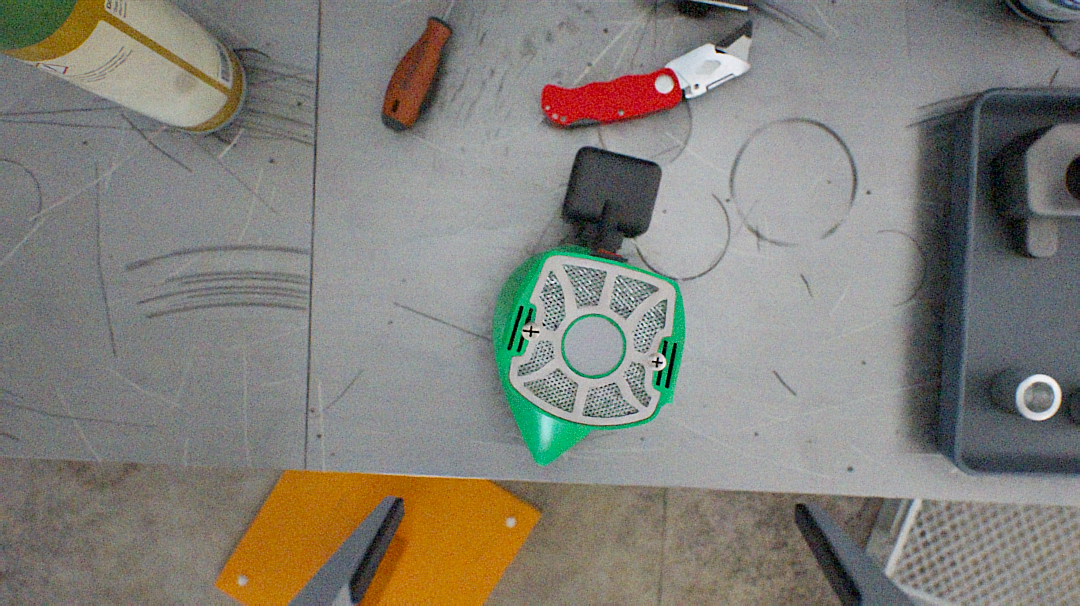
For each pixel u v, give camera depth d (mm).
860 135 409
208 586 1341
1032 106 398
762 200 411
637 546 1341
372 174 409
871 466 420
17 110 406
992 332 412
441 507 1322
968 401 414
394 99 382
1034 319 412
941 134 410
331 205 410
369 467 419
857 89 408
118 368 415
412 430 418
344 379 416
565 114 396
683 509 1337
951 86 408
